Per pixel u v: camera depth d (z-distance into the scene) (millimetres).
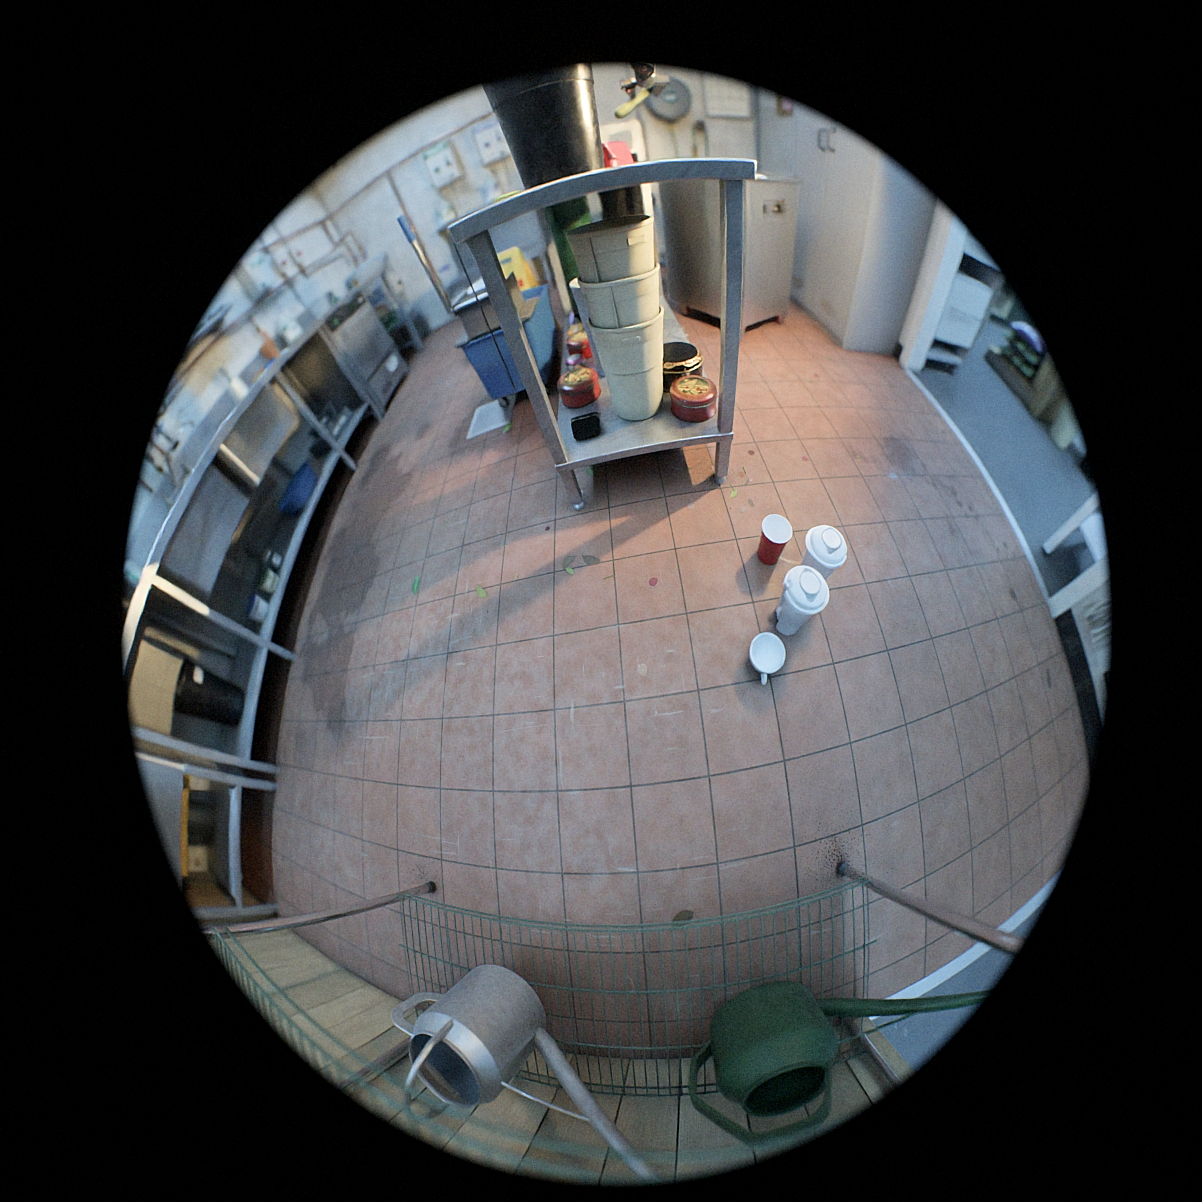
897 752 649
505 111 215
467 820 805
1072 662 479
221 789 757
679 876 671
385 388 1911
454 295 2111
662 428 919
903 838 565
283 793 947
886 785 629
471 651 997
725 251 443
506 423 1429
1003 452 870
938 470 911
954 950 381
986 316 720
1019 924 303
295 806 913
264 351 1003
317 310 1465
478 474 1321
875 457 984
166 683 650
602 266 538
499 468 1302
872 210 601
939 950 402
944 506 852
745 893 624
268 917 682
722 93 837
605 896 681
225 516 812
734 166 278
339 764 944
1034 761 474
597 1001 572
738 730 771
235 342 842
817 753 706
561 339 1719
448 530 1228
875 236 702
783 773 709
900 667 722
